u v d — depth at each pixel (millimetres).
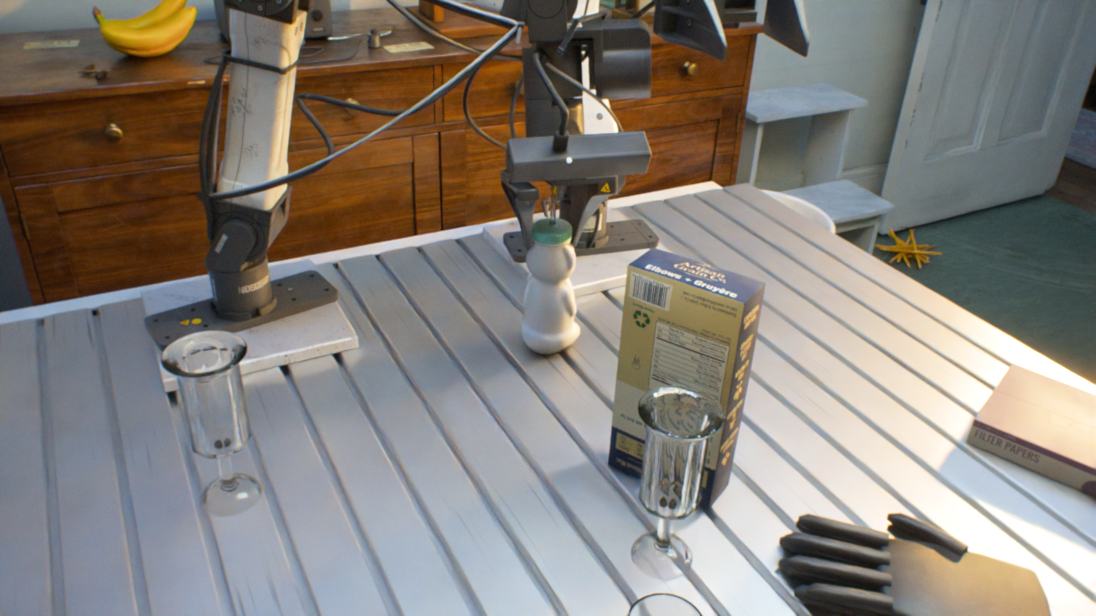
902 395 950
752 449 863
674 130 2100
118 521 749
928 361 1008
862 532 737
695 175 2194
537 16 794
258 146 884
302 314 1011
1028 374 939
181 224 1677
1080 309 2599
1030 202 3268
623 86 835
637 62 824
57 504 764
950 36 2670
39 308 1035
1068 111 3148
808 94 2616
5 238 1939
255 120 871
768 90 2634
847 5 2704
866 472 850
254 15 811
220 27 1776
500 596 697
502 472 820
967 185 3058
